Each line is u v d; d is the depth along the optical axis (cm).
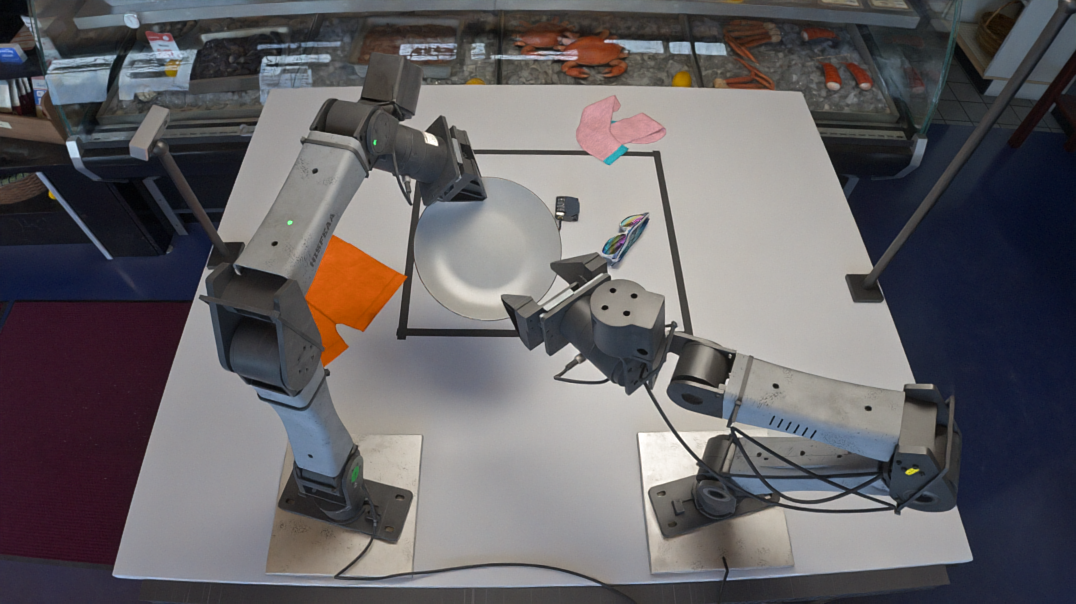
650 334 59.5
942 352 204.7
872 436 55.9
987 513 173.6
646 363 63.6
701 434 95.7
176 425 95.1
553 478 92.5
